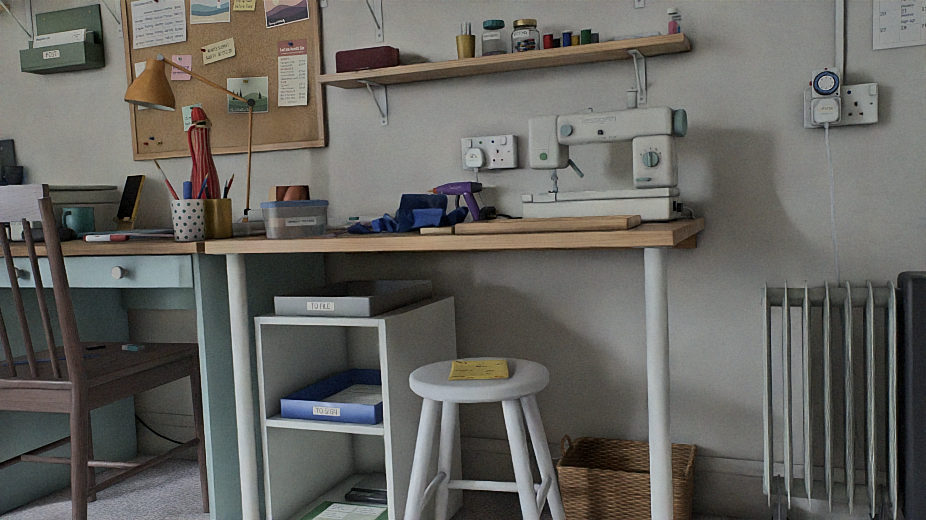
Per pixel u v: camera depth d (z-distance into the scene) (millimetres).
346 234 1824
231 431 1920
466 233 1558
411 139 2216
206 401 1846
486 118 2128
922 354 1588
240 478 1950
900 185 1776
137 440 2675
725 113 1900
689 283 1966
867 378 1655
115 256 1912
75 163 2694
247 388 1820
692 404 1989
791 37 1832
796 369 1891
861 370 1839
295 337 1953
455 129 2164
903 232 1782
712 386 1967
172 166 2541
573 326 2087
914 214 1771
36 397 1761
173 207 1817
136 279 1893
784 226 1873
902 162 1771
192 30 2448
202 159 2123
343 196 2315
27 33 2699
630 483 1793
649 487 1779
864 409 1728
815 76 1757
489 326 2177
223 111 2432
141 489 2335
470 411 2222
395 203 2253
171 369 2006
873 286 1814
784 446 1728
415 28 2182
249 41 2374
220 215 1902
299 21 2304
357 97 2269
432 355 1925
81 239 2250
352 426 1751
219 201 1898
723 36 1887
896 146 1773
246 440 1825
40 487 2308
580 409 2100
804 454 1716
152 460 1938
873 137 1788
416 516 1578
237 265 1795
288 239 1692
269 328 1855
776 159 1867
